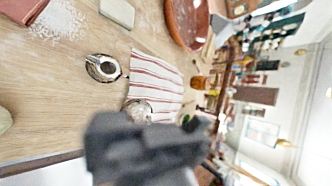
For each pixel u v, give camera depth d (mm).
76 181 300
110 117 51
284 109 3873
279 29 3350
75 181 298
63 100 203
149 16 316
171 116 474
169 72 409
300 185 2884
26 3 145
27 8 146
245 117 4709
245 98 4872
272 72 4359
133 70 292
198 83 541
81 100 225
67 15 187
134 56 299
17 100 162
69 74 203
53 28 177
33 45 165
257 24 3572
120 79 282
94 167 61
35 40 165
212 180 1907
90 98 237
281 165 3631
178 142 52
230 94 2161
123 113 57
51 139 200
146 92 326
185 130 101
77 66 210
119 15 228
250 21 1606
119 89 285
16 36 152
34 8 151
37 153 189
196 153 67
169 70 406
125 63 285
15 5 138
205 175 1864
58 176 266
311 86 3487
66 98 206
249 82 4864
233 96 5277
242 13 3009
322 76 3089
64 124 211
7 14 136
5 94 153
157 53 368
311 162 2716
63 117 207
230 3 2826
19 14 142
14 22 149
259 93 4527
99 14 222
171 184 51
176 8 384
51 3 170
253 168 3531
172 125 64
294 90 3793
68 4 185
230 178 1506
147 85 327
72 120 219
